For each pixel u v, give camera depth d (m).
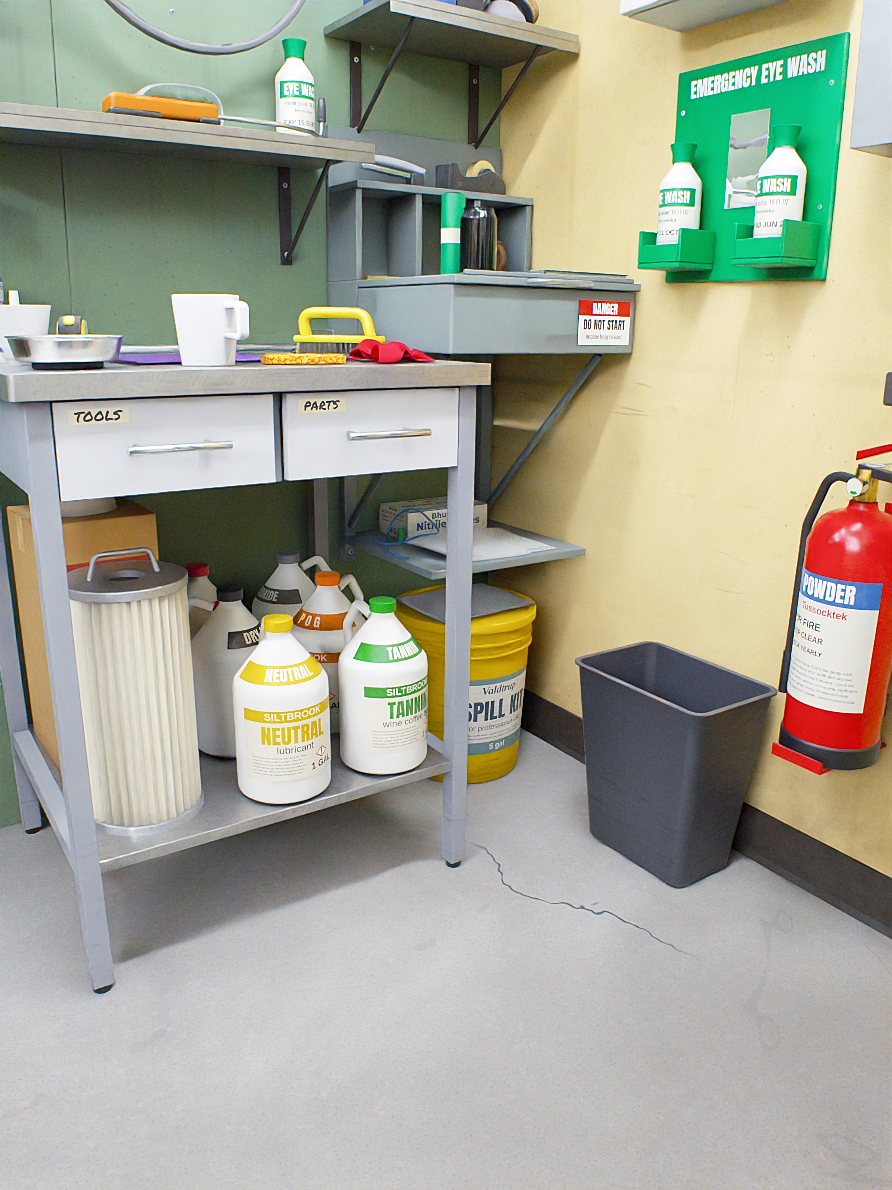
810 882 1.624
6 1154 1.072
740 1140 1.113
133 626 1.288
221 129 1.465
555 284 1.583
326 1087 1.191
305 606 1.704
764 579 1.619
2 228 1.534
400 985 1.384
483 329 1.581
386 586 2.154
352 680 1.528
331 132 1.794
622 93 1.715
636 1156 1.092
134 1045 1.252
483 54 1.862
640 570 1.873
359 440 1.313
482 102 1.977
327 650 1.665
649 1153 1.096
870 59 1.198
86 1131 1.111
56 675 1.196
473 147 1.975
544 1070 1.224
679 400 1.720
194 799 1.431
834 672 1.342
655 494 1.807
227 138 1.474
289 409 1.286
